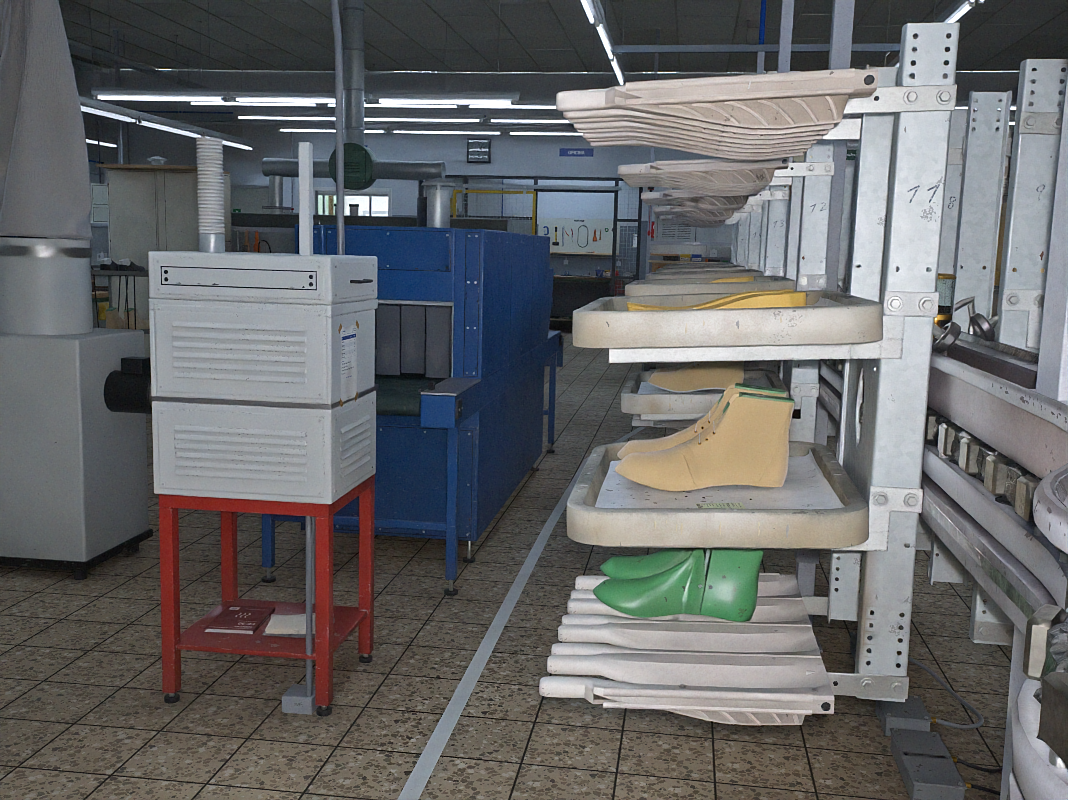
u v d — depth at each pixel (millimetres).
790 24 5690
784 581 2093
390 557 4629
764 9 7976
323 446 2943
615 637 1844
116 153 15341
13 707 3088
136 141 15273
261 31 12099
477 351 4409
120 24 12000
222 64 14464
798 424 2895
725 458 1819
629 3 10225
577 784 2716
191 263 2926
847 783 2764
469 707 3148
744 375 3343
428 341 4442
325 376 2918
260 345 2930
